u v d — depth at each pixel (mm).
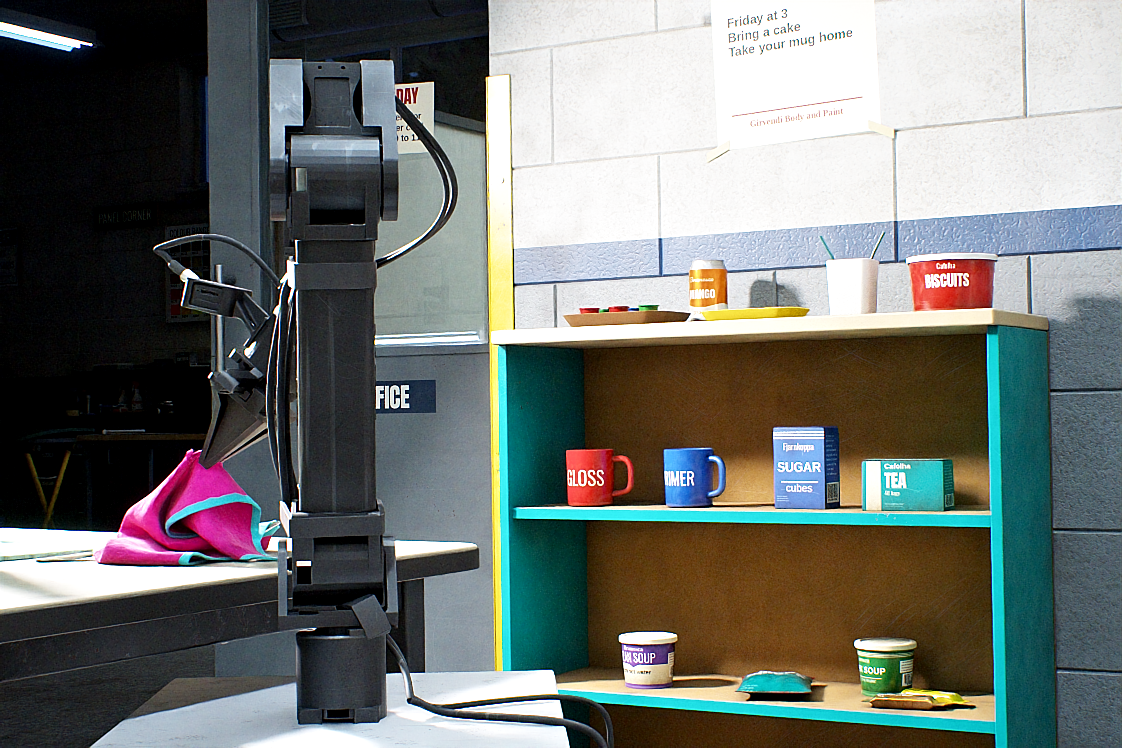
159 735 1135
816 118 2989
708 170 3093
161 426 10601
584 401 3195
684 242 3115
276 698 1277
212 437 1466
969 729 2566
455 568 1537
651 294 3147
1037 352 2720
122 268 11533
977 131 2850
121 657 1256
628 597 3145
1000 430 2538
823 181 2983
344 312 1173
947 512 2632
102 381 11613
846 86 2963
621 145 3182
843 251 2963
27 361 11968
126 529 1505
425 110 3754
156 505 1462
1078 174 2767
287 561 1208
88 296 11686
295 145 1161
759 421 3020
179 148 11294
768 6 3037
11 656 1168
